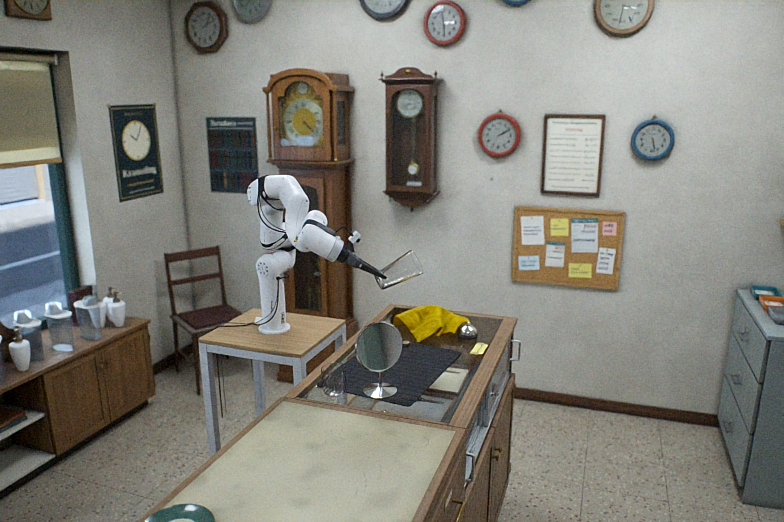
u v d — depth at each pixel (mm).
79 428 3223
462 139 3615
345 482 1503
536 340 3762
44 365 3002
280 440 1693
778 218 3148
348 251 1925
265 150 4075
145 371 3686
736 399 3063
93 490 2937
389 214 3887
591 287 3554
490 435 2212
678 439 3391
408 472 1544
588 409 3747
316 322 2516
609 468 3127
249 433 1729
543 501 2869
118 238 3815
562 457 3233
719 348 3407
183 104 4205
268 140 3744
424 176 3595
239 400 3875
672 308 3443
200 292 4551
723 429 3287
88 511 2779
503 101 3482
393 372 2119
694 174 3237
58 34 3250
